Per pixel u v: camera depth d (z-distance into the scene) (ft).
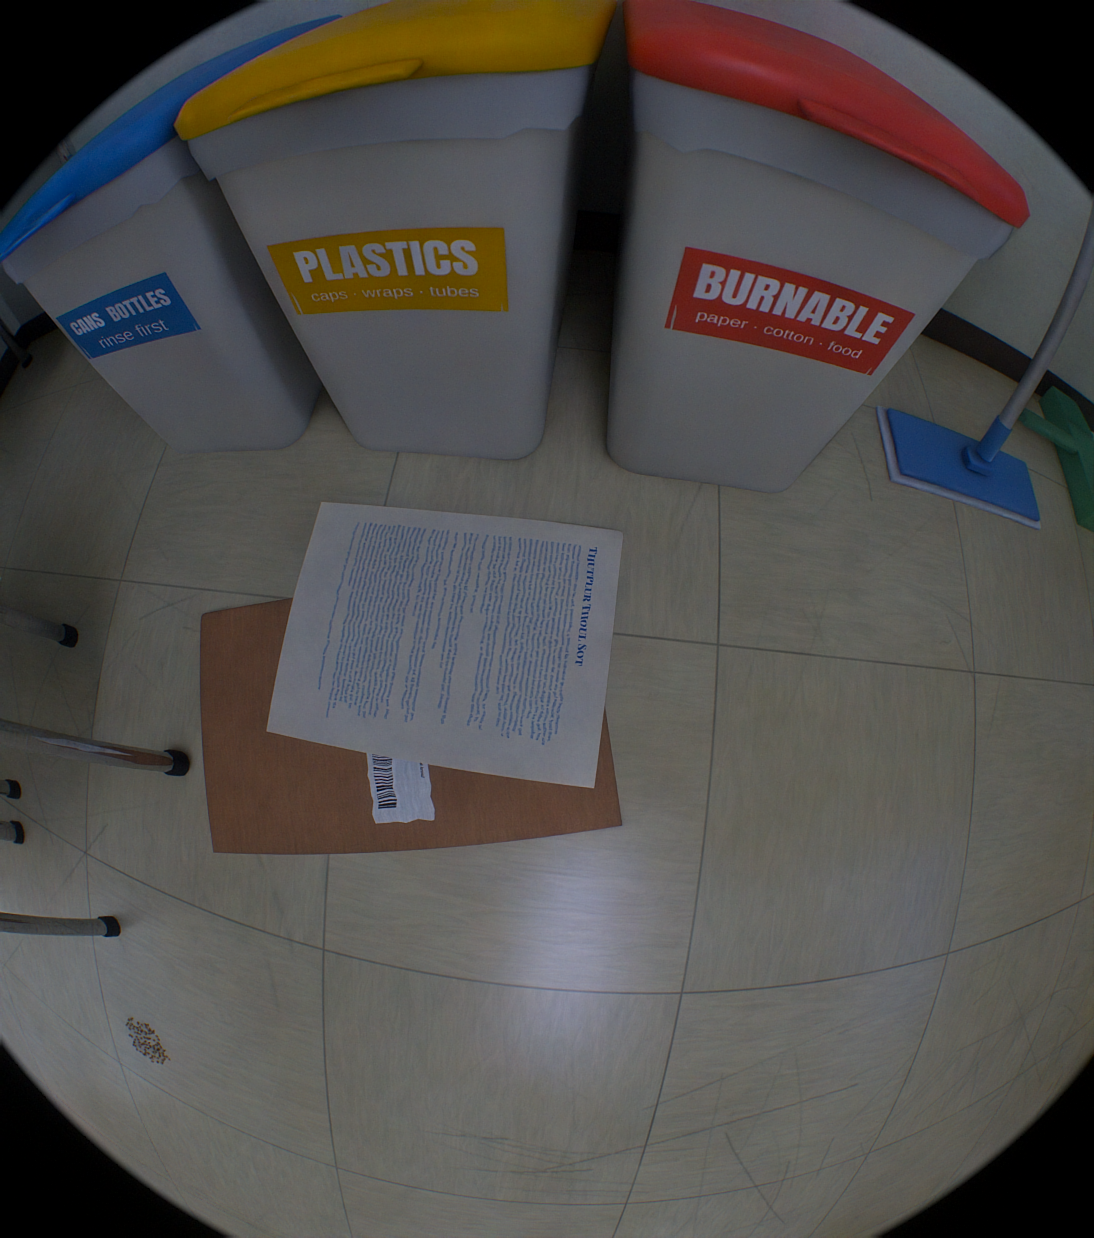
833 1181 1.046
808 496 1.762
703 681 1.594
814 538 1.722
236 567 1.652
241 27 0.594
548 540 1.673
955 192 0.494
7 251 0.426
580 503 1.726
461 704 1.548
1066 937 1.303
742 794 1.513
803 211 0.703
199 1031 1.227
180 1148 0.980
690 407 1.367
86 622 1.588
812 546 1.714
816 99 0.430
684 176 0.694
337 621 1.599
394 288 1.028
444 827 1.461
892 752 1.546
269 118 0.512
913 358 1.991
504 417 1.510
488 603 1.623
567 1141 1.196
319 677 1.556
